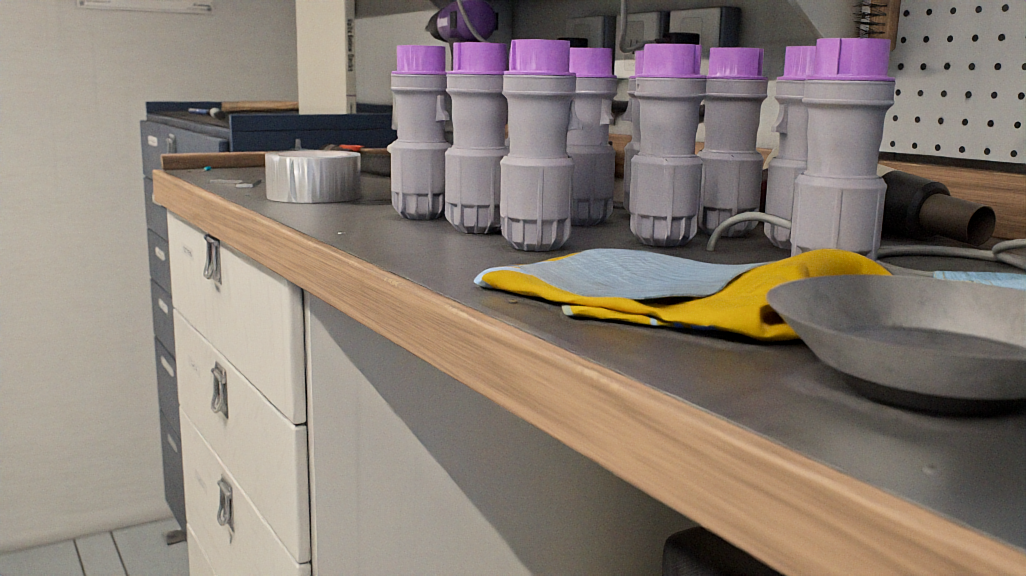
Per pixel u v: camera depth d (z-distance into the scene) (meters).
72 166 1.971
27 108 1.906
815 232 0.622
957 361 0.355
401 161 0.885
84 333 2.048
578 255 0.650
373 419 0.942
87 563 2.010
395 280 0.636
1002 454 0.352
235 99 2.118
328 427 0.918
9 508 2.038
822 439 0.364
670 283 0.596
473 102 0.797
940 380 0.370
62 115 1.942
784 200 0.760
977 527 0.294
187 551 2.069
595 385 0.442
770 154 0.977
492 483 1.035
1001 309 0.463
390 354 0.937
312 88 1.747
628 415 0.422
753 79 0.795
